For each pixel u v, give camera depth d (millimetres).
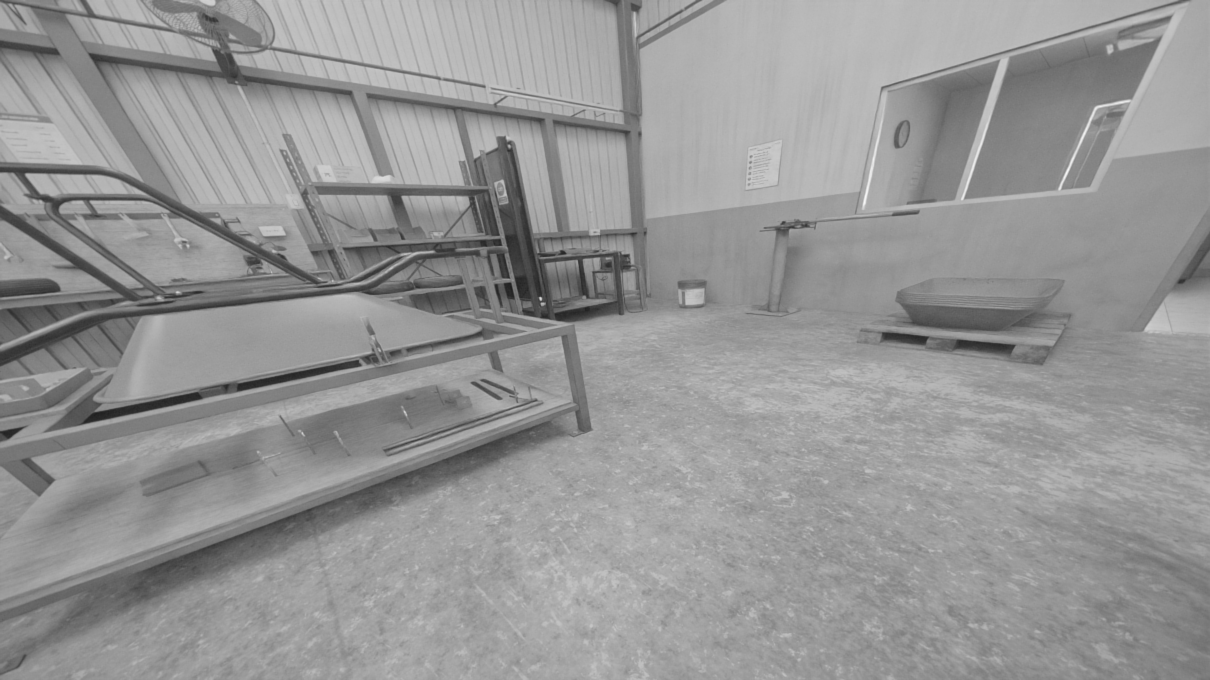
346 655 737
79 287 2141
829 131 2907
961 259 2675
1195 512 925
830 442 1341
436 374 2439
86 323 790
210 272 2437
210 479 1109
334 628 793
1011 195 2403
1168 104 1889
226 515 940
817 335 2680
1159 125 1929
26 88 1916
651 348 2664
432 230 3248
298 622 813
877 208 2917
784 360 2218
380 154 2779
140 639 801
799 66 2873
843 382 1845
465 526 1062
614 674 671
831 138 2917
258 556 1008
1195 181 1923
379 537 1044
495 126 3274
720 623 745
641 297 4199
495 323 1438
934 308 2164
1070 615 712
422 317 1122
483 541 1002
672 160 3953
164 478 1121
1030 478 1086
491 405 1492
